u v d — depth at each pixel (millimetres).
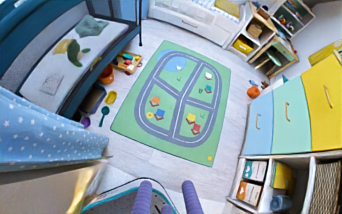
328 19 408
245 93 1108
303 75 472
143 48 1002
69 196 315
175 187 726
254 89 1076
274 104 680
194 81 994
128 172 693
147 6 991
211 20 974
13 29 100
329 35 446
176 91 928
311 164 312
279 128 573
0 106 68
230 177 822
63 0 192
